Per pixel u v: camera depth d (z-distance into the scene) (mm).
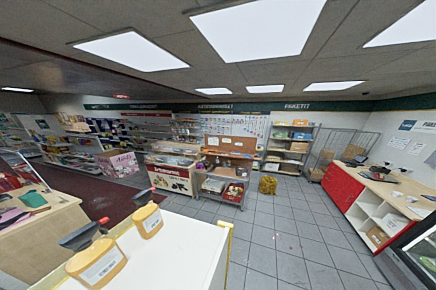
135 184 2820
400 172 1839
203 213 2028
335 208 2190
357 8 513
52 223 1080
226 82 1719
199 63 1095
